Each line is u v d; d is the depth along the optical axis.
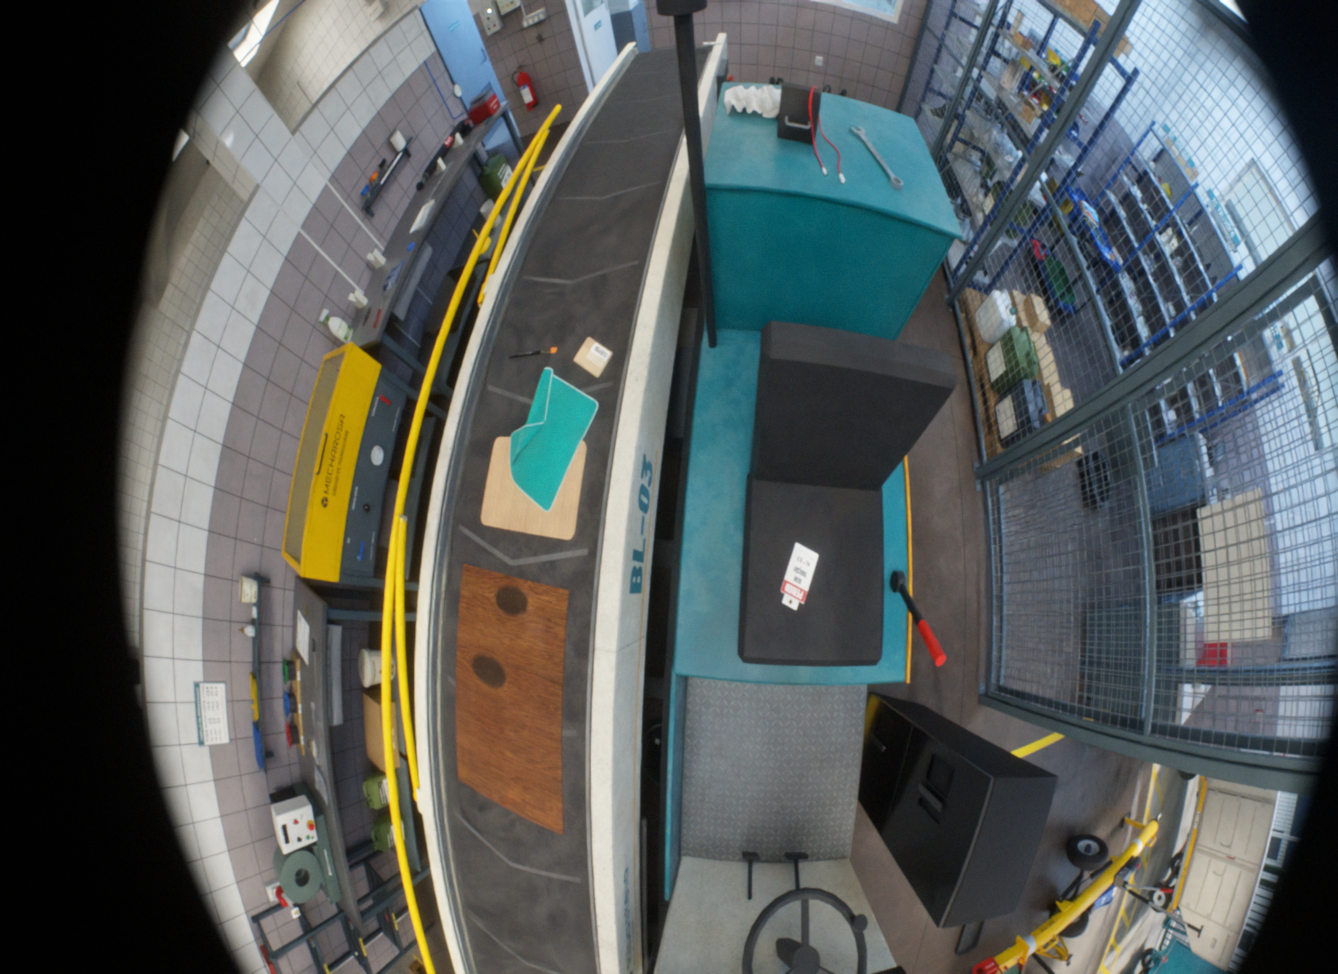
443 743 0.658
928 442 1.877
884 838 0.966
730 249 0.884
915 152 0.761
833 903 0.564
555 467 0.837
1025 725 1.478
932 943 1.154
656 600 1.685
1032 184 1.048
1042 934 0.762
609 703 0.673
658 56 1.449
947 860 0.623
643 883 0.750
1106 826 1.140
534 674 0.723
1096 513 1.777
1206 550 0.348
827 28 1.925
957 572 1.709
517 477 0.830
